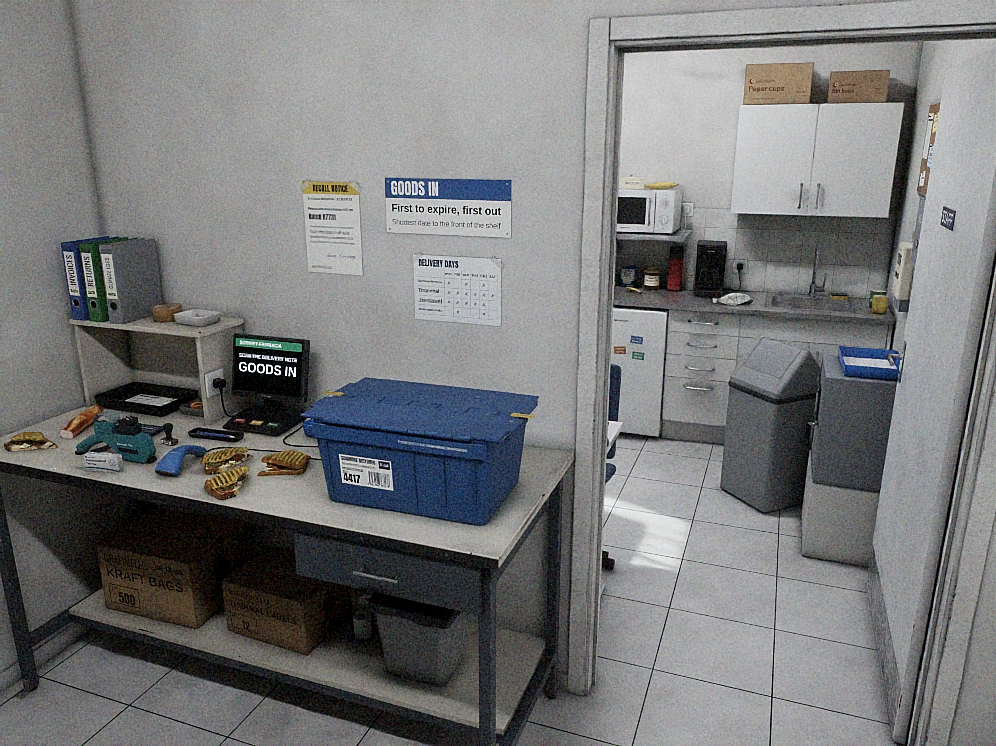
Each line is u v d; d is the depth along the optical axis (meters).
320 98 2.402
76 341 2.803
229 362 2.688
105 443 2.464
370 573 1.943
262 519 2.009
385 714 2.550
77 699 2.619
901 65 4.375
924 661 2.253
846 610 3.116
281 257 2.611
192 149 2.624
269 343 2.597
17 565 2.668
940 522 2.199
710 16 1.944
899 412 2.935
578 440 2.384
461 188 2.312
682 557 3.515
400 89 2.301
